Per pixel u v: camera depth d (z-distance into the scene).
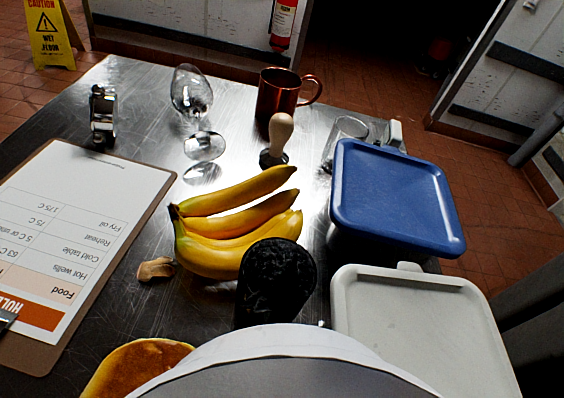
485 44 2.059
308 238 0.453
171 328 0.327
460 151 2.583
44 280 0.321
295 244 0.271
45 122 0.485
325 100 2.605
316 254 0.437
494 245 1.878
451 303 0.320
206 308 0.350
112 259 0.358
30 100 1.780
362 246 0.467
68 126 0.491
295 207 0.488
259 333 0.079
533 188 2.475
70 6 2.801
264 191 0.404
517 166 2.644
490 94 2.347
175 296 0.351
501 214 2.119
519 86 2.267
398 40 4.442
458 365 0.275
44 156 0.433
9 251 0.331
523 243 1.965
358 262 0.445
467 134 2.647
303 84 2.712
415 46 4.104
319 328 0.087
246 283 0.236
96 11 2.080
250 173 0.516
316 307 0.383
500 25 1.950
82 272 0.338
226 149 0.542
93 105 0.434
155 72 0.661
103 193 0.415
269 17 2.060
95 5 2.047
